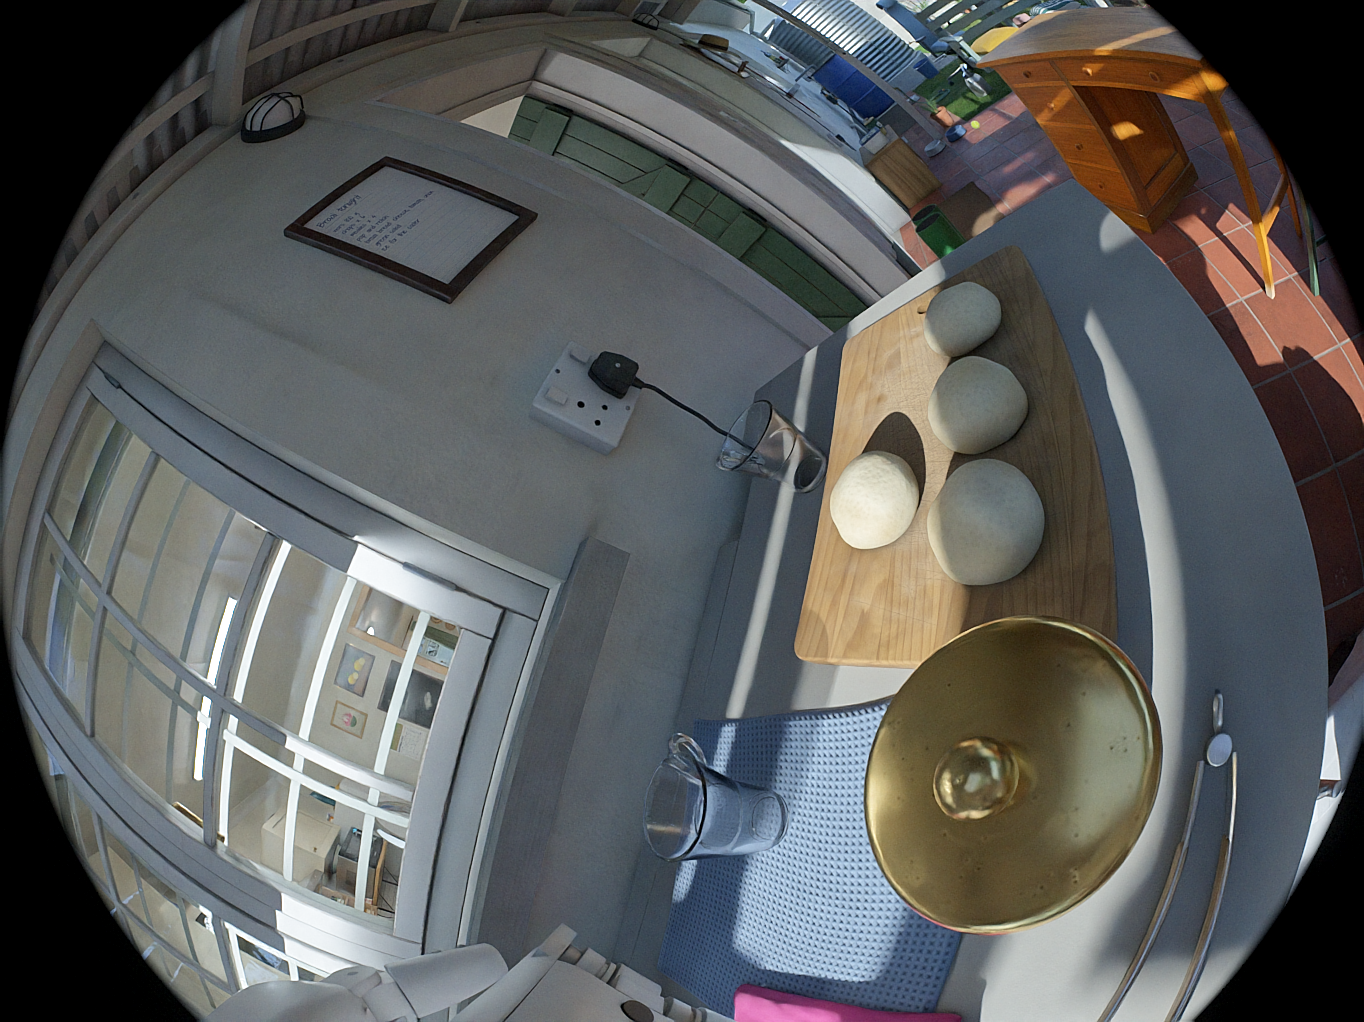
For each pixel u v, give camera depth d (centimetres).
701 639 51.7
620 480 54.3
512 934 28.5
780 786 30.6
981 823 6.5
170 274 19.0
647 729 47.9
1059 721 6.2
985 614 21.1
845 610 31.3
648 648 50.7
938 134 200.6
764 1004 17.3
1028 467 21.6
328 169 36.4
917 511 28.9
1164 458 14.1
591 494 50.5
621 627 49.6
